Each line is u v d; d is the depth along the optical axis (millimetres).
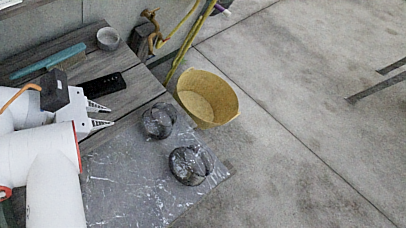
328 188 1211
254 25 2016
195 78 1516
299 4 2178
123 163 574
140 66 768
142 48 1187
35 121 409
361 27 1957
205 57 1809
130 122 643
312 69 1698
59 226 241
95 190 538
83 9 856
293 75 1670
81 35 872
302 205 1167
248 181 1244
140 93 702
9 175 303
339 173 1254
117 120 662
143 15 1103
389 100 1519
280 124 1440
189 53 1836
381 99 1526
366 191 1197
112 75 723
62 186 275
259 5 2188
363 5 2138
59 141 319
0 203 449
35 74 761
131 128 632
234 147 1360
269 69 1711
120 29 1105
